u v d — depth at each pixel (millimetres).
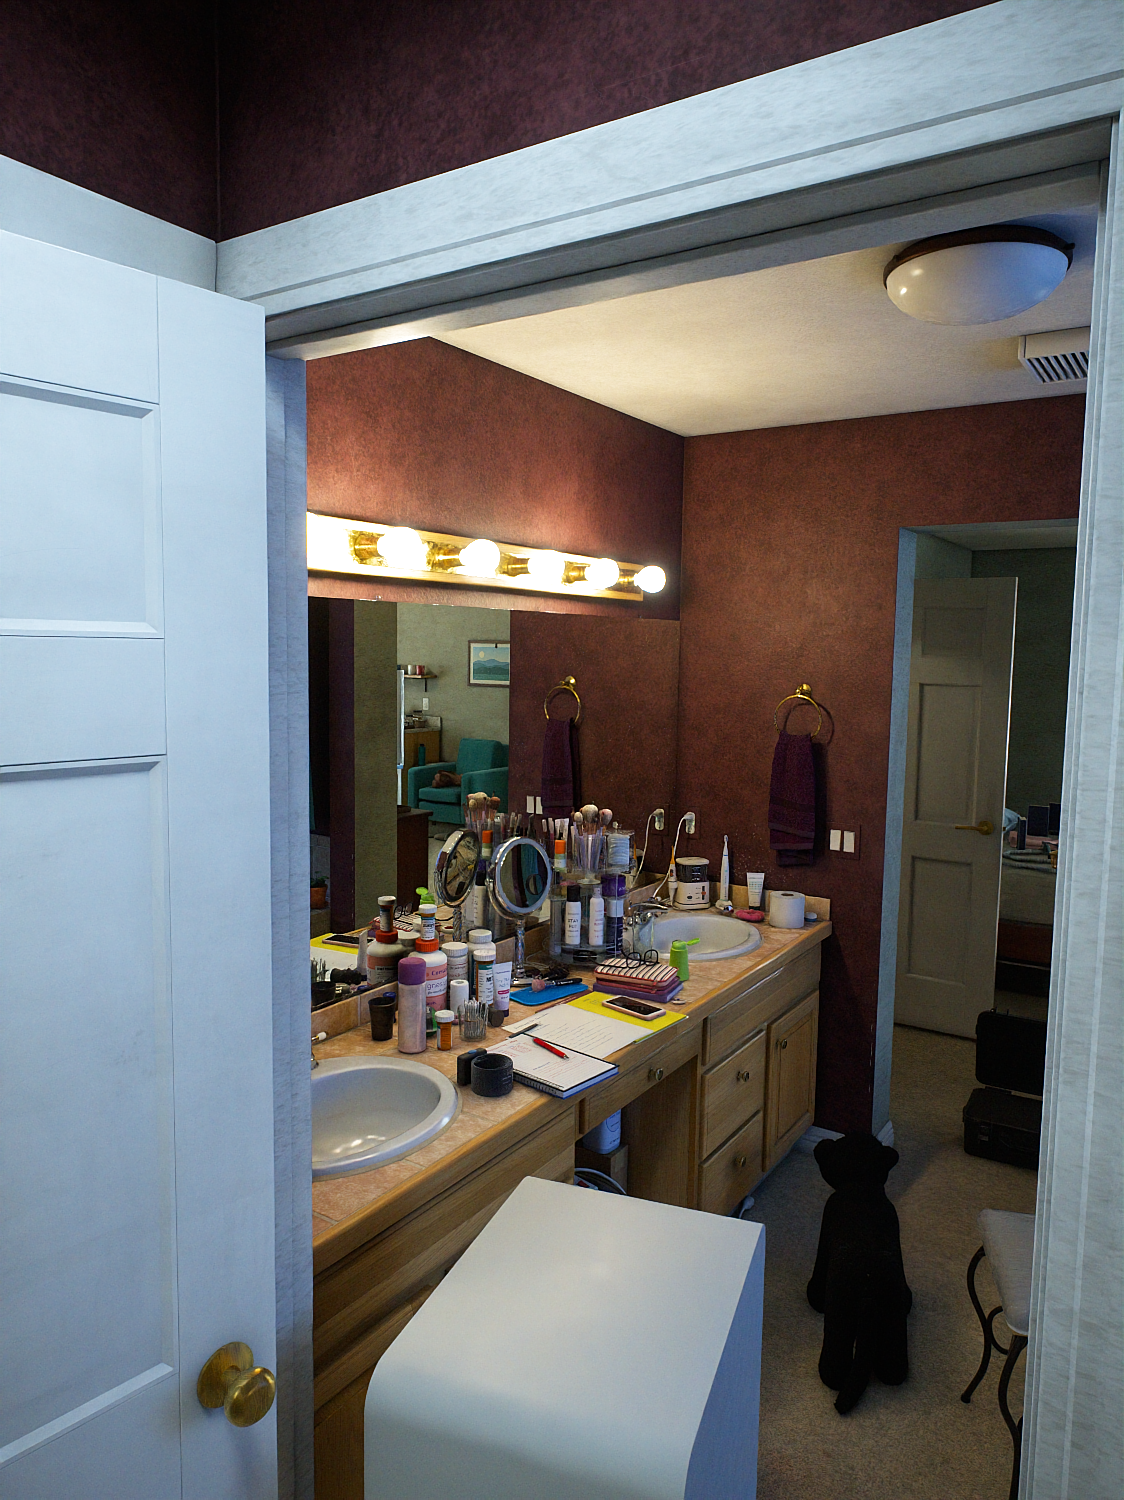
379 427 2368
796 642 3445
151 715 961
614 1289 1344
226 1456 1083
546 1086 2075
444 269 939
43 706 888
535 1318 1284
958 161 702
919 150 707
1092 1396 700
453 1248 1844
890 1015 3518
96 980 942
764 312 2276
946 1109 3892
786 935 3263
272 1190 1101
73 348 885
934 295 1887
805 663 3433
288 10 1034
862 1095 3429
